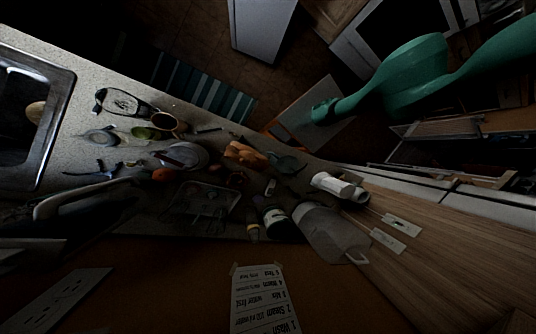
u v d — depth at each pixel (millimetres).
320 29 1130
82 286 217
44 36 735
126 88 304
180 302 244
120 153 341
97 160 328
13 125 382
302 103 554
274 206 559
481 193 388
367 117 1698
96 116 304
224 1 915
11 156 322
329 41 1203
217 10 919
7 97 362
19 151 349
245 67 1087
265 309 278
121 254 288
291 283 364
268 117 1291
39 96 379
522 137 2057
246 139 433
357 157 1900
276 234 459
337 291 391
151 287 251
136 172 367
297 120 574
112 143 257
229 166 447
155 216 413
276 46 923
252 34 856
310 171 570
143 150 354
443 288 356
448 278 357
